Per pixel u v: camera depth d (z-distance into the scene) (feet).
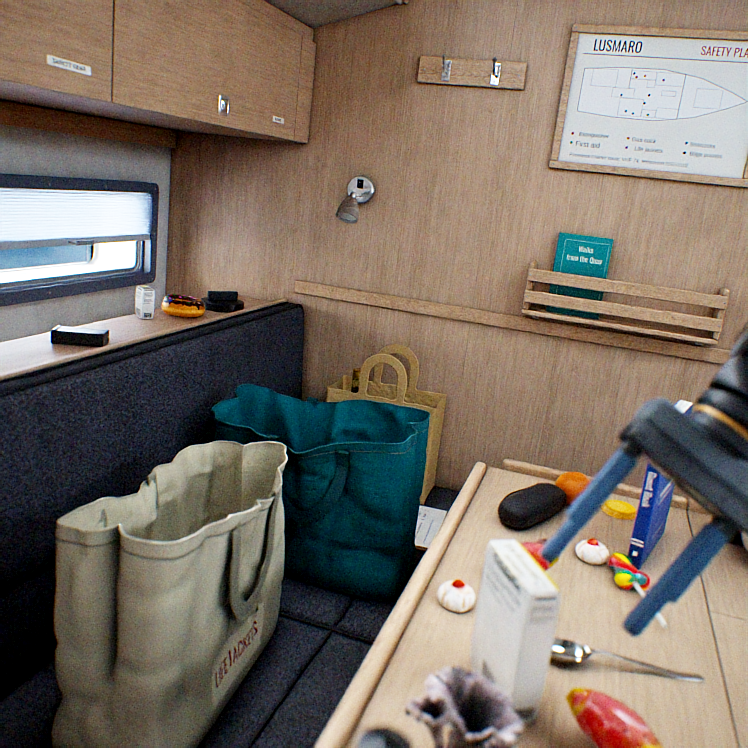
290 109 5.766
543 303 5.623
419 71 5.750
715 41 5.081
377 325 6.339
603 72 5.349
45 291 5.323
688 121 5.234
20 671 3.603
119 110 4.431
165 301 5.495
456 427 6.292
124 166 6.076
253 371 5.585
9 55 3.144
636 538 3.438
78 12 3.472
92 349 4.175
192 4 4.307
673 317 5.339
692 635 2.971
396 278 6.197
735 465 2.018
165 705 2.943
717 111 5.162
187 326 5.040
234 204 6.551
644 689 2.602
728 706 2.563
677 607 3.170
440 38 5.687
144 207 6.308
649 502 3.379
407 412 4.769
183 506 3.943
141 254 6.477
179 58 4.284
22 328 5.330
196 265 6.804
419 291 6.154
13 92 3.883
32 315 5.400
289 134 5.830
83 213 5.593
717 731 2.429
